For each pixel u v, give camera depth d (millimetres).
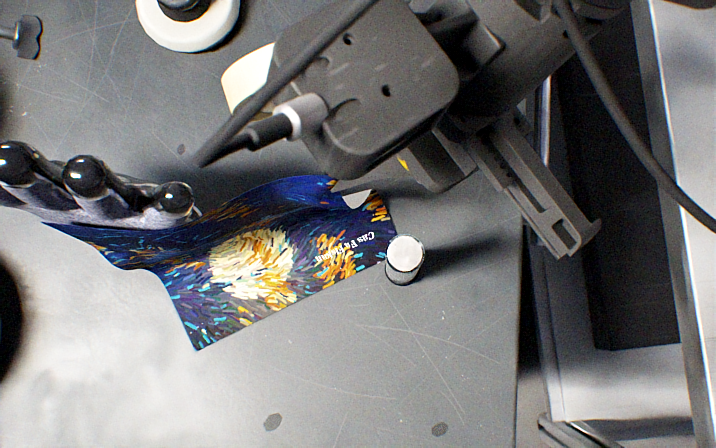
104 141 600
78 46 606
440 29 293
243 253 584
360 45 279
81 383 586
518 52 315
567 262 1331
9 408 586
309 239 586
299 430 579
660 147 663
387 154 296
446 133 337
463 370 580
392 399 580
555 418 1322
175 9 563
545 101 698
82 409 584
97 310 590
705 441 643
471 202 589
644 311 1222
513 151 353
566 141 1336
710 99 634
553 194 352
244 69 520
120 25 607
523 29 307
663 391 1311
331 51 277
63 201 411
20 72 606
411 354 582
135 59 604
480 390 579
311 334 585
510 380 579
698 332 623
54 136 601
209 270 585
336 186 420
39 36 607
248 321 585
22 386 587
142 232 428
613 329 1221
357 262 587
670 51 638
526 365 1467
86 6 608
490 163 351
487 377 579
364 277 587
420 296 585
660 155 666
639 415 1309
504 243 586
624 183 1238
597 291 1253
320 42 201
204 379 584
